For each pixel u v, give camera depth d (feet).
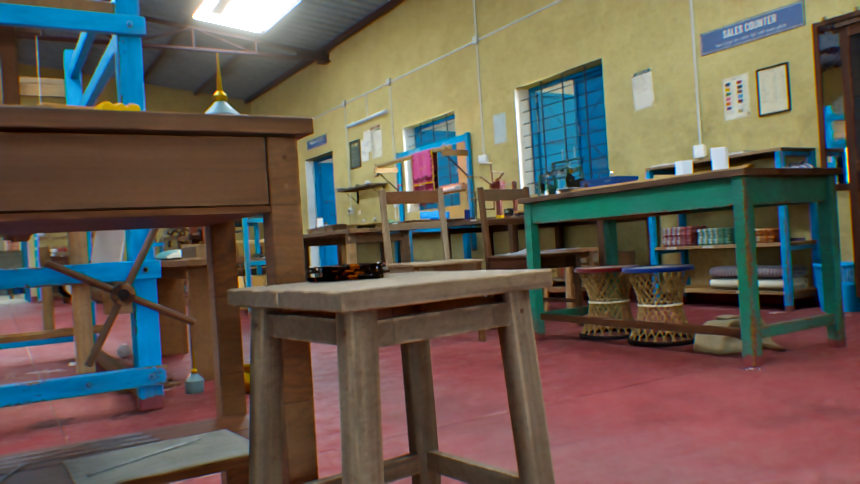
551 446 6.272
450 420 7.424
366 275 3.602
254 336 3.496
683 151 18.018
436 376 9.945
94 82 11.283
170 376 11.393
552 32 21.885
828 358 9.407
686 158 17.953
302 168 39.777
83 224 4.112
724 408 7.187
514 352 3.404
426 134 30.490
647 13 18.742
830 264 10.159
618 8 19.580
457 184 26.524
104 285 8.352
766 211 16.178
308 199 39.483
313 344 14.226
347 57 34.155
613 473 5.462
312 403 4.197
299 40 34.859
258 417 3.455
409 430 4.123
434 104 27.818
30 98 40.449
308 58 35.409
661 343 11.244
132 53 8.895
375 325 2.900
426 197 14.271
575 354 11.034
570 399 8.026
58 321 24.662
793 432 6.212
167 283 13.963
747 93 16.412
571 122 24.693
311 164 39.636
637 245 19.474
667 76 18.310
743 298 9.234
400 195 14.040
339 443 6.811
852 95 13.139
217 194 3.969
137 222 4.262
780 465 5.391
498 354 11.513
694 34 17.505
